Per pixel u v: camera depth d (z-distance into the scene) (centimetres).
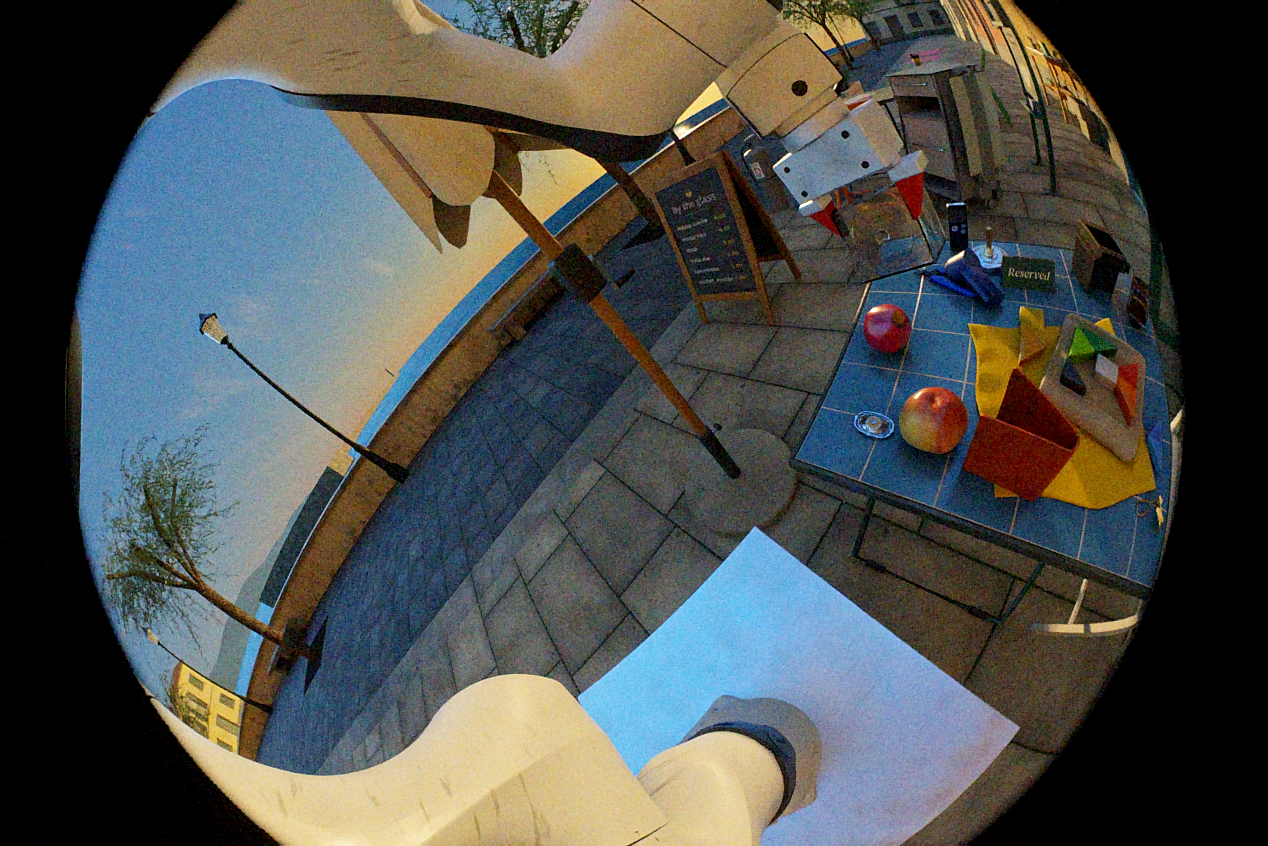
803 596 34.8
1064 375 17.6
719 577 43.7
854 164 17.0
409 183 39.5
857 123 14.1
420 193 40.8
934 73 66.0
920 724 16.2
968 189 103.6
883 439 34.9
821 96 15.0
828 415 42.4
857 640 27.3
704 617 40.9
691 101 15.5
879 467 33.3
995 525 20.2
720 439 134.5
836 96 15.2
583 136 16.3
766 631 34.7
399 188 40.3
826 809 14.8
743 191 136.7
